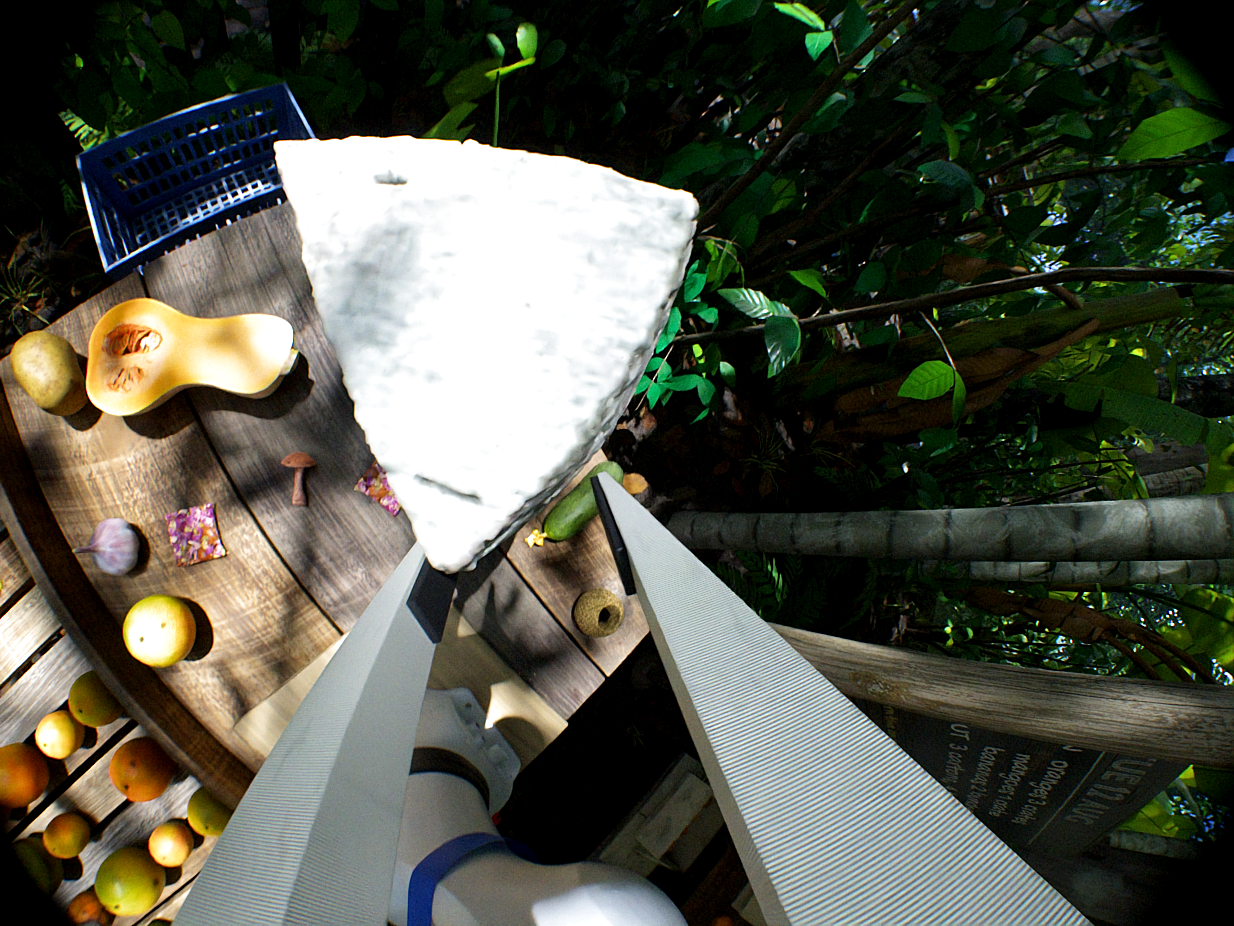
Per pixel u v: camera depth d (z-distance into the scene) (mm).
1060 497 2382
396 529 371
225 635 246
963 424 1650
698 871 1503
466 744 293
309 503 318
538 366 51
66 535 148
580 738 1306
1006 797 308
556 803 1199
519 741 405
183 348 210
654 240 51
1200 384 533
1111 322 541
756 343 1756
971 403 845
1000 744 288
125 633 153
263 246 287
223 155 670
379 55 663
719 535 1223
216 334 230
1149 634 503
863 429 1115
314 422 327
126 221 320
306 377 323
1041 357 653
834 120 673
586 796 1278
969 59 398
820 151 843
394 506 364
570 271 50
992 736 295
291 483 309
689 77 1012
